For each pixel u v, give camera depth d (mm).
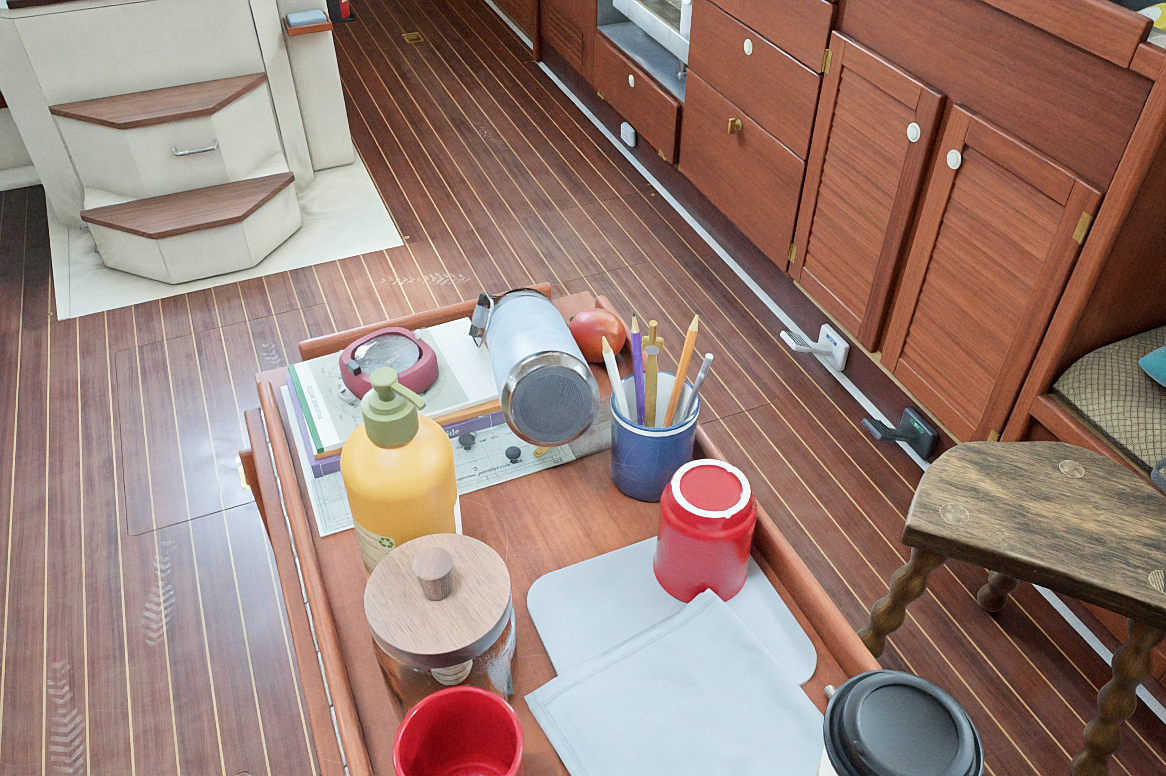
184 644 1566
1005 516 1190
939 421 1809
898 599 1278
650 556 775
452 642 584
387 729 666
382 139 2931
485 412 880
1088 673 1523
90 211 2284
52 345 2163
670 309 2264
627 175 2758
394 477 622
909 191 1688
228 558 1700
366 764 618
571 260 2423
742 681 684
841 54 1764
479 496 832
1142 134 1225
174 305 2279
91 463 1880
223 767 1406
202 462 1882
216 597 1637
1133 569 1127
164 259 2278
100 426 1960
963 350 1671
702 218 2523
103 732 1448
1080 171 1356
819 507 1790
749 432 1944
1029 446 1283
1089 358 1488
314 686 711
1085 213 1346
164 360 2122
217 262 2338
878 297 1857
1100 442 1441
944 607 1619
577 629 723
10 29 2154
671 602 741
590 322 925
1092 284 1373
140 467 1872
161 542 1728
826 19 1778
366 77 3283
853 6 1722
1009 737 1440
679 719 661
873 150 1758
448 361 920
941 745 481
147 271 2333
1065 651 1553
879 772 469
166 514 1779
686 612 725
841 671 700
